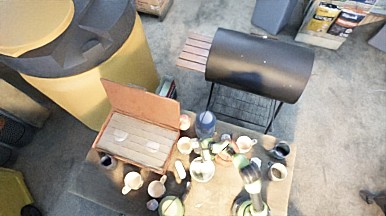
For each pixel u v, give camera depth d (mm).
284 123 2198
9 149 2071
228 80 1509
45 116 2277
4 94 1807
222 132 1365
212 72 1499
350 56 2527
